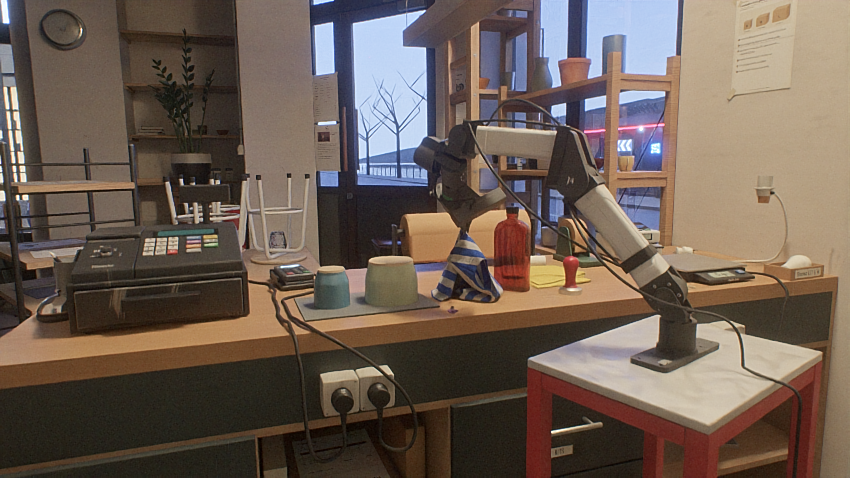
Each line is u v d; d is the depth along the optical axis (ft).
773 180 5.480
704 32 6.197
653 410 2.608
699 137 6.346
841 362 4.936
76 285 3.409
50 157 14.180
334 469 4.552
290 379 3.452
